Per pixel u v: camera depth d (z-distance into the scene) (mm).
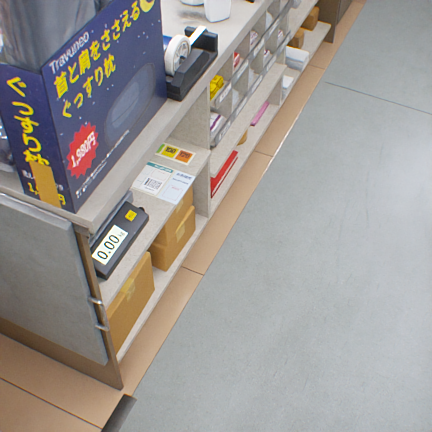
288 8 2178
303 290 2147
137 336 2040
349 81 2832
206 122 1890
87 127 1237
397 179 2462
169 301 2122
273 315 2088
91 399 1904
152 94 1448
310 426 1850
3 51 1121
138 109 1410
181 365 1976
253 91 2132
